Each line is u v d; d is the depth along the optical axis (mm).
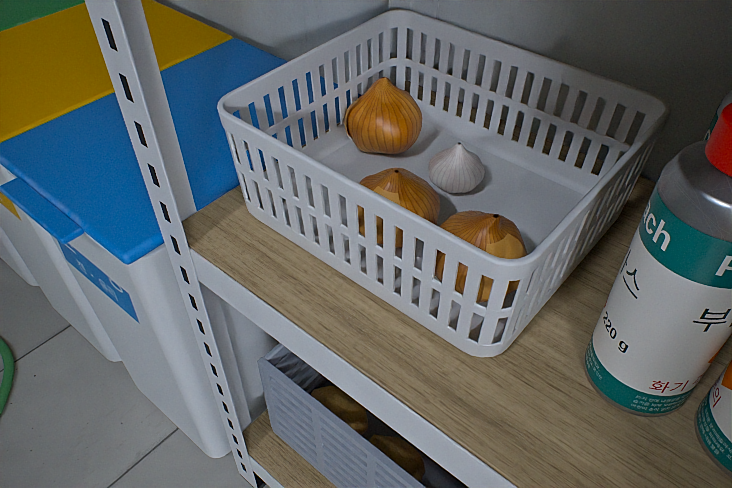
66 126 682
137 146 466
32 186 612
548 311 467
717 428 367
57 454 890
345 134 623
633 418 402
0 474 870
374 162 598
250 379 827
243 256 510
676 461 382
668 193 308
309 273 496
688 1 487
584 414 404
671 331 342
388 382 422
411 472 702
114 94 730
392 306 471
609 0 526
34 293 1111
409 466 705
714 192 290
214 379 682
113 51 405
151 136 439
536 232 525
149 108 466
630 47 536
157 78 459
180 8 969
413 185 479
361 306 471
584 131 535
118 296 663
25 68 774
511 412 406
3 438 909
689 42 503
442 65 601
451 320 457
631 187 504
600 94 508
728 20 476
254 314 501
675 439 392
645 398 386
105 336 946
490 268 359
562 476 375
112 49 405
